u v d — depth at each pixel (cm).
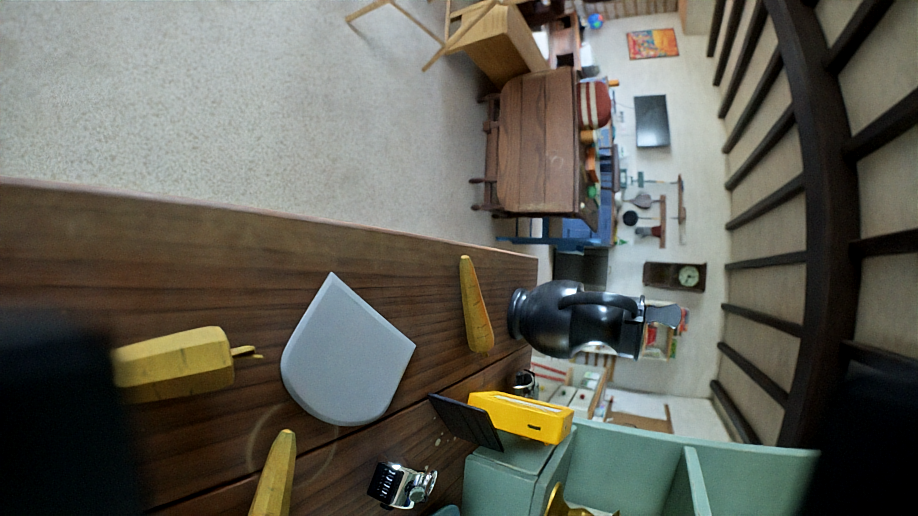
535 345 45.3
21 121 27.9
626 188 337.8
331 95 108.2
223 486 13.6
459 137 190.3
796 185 127.5
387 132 137.3
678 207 318.2
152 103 56.0
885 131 51.1
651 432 44.0
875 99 56.2
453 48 160.9
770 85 150.2
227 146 78.0
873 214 69.3
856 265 79.4
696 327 306.5
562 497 38.7
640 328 36.9
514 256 48.9
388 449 26.3
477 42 154.0
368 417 23.8
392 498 21.0
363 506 23.4
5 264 5.1
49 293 6.8
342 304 21.3
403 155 148.3
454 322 34.9
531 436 33.1
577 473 48.8
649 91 327.9
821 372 87.6
